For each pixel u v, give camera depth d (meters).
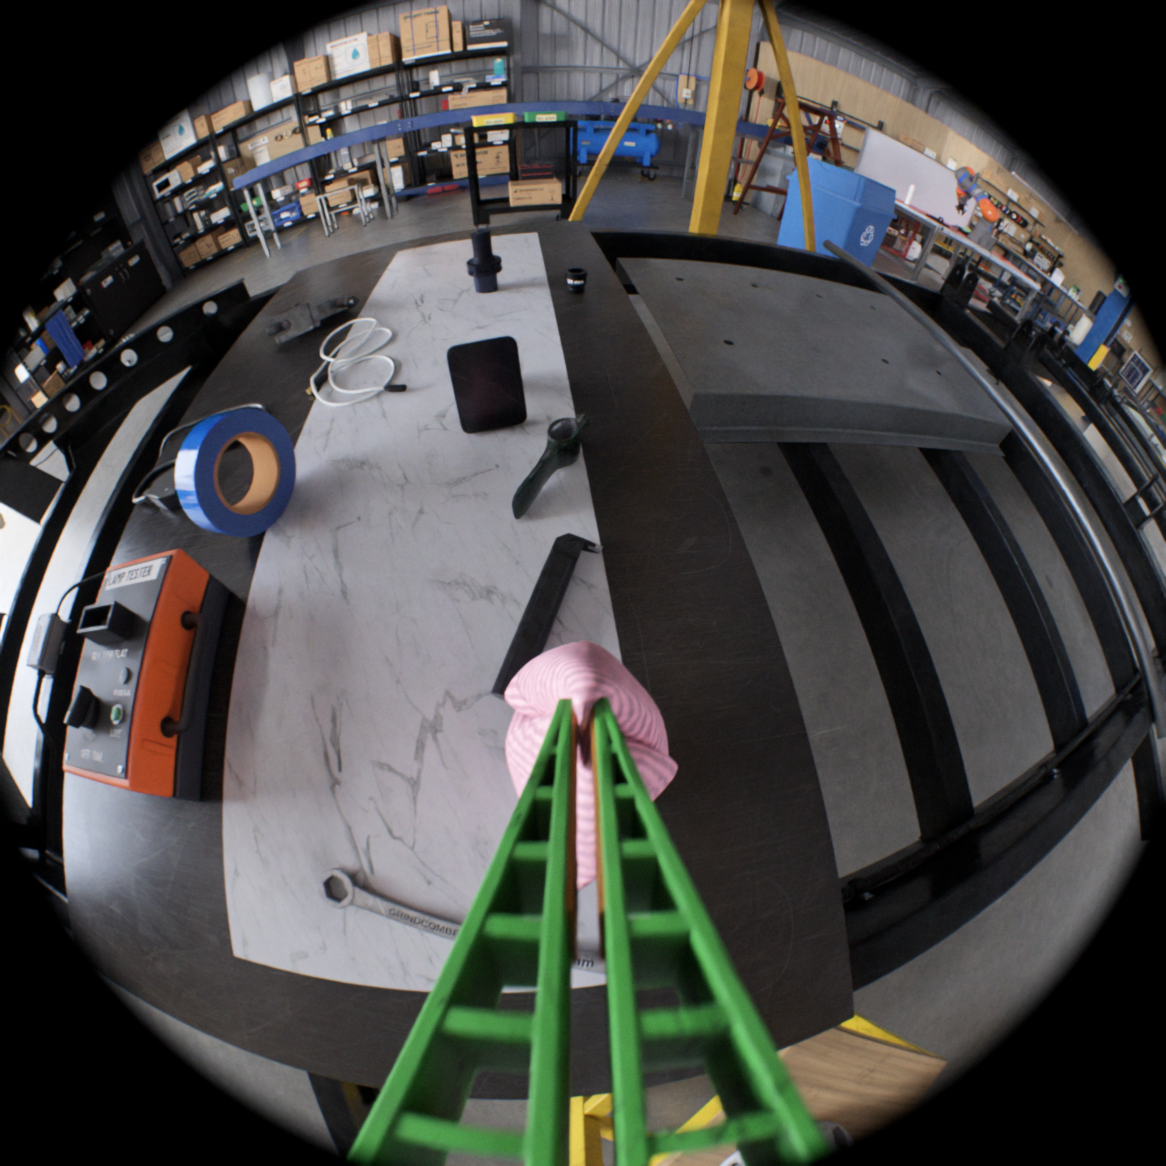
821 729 0.852
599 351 0.538
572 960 0.055
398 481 0.417
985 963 0.492
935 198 2.291
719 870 0.253
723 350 0.656
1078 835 0.602
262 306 0.844
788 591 1.022
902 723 0.484
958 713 0.851
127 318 2.480
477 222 2.138
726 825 0.269
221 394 0.538
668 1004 0.203
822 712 0.871
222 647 0.324
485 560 0.372
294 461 0.395
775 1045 0.176
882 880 0.326
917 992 0.503
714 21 1.944
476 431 0.444
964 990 0.467
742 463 1.235
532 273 0.688
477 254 0.575
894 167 2.134
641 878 0.062
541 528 0.389
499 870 0.056
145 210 2.273
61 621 0.419
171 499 0.396
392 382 0.507
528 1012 0.200
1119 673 0.472
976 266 2.767
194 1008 0.147
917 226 2.786
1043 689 0.493
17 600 0.485
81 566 0.504
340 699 0.307
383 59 1.833
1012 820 0.296
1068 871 0.552
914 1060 0.207
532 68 2.655
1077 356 1.043
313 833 0.254
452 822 0.268
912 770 0.455
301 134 2.323
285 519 0.394
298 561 0.369
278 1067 0.388
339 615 0.343
